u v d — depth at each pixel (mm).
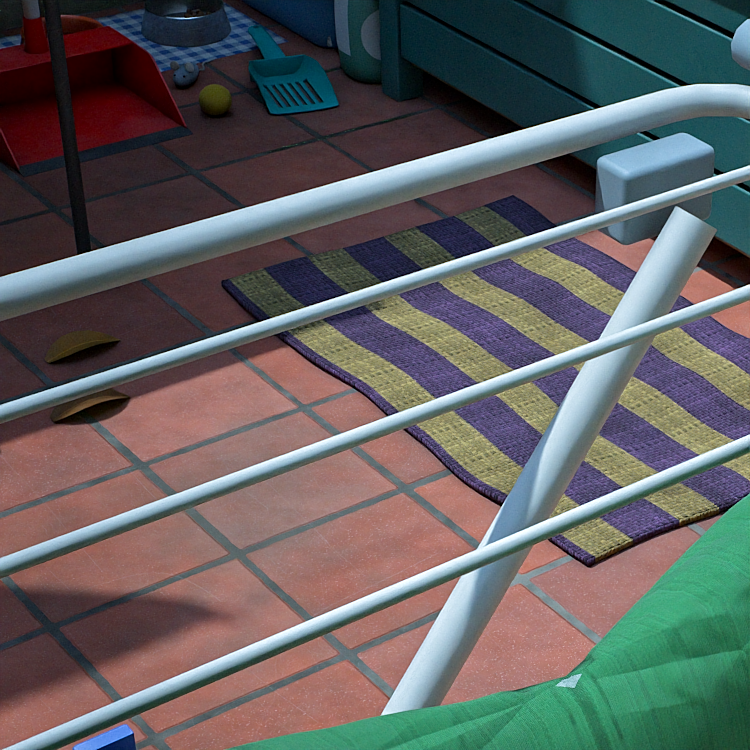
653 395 2294
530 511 676
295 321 547
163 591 1955
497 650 1912
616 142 2584
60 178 2674
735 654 430
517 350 2367
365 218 2633
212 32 3075
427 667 684
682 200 627
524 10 2636
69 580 1961
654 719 418
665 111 684
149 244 575
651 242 2626
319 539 2042
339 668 1876
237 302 2430
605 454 2192
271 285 2452
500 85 2738
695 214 689
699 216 691
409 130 2866
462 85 2809
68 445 2154
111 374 517
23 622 1903
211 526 2049
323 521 2068
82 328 2357
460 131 2874
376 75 2979
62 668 1852
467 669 1886
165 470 2126
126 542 2017
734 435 2242
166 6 3141
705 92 692
